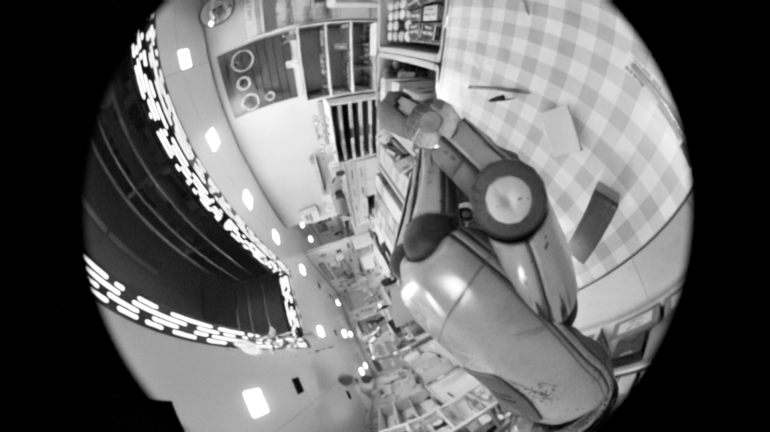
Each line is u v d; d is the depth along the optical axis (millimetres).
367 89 1934
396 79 547
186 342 375
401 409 2095
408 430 662
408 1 299
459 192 123
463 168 52
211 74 1075
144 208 1244
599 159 131
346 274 6217
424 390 2372
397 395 3004
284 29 1085
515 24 143
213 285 2508
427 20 315
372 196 3750
